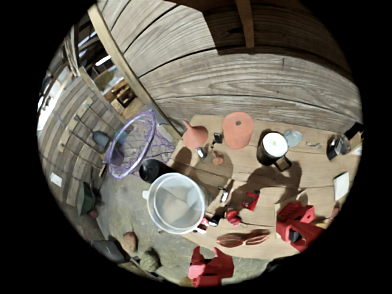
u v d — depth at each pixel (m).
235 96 0.352
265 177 0.236
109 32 0.164
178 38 0.218
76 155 0.836
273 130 0.328
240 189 0.244
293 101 0.237
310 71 0.117
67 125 0.647
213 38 0.194
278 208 0.143
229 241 0.129
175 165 0.377
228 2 0.073
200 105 0.474
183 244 0.498
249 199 0.212
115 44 0.240
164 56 0.293
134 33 0.201
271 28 0.100
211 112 0.487
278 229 0.078
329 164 0.109
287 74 0.179
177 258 0.316
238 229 0.153
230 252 0.094
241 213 0.189
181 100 0.496
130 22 0.148
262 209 0.172
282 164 0.234
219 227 0.176
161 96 0.530
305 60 0.106
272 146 0.212
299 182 0.163
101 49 2.018
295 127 0.287
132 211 0.883
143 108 3.151
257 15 0.087
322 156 0.150
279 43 0.122
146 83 0.471
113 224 0.630
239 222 0.161
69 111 0.679
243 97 0.337
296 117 0.268
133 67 0.382
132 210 0.896
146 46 0.260
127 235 0.442
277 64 0.175
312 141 0.211
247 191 0.231
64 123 0.567
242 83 0.289
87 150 1.171
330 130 0.164
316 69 0.096
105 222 0.610
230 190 0.253
